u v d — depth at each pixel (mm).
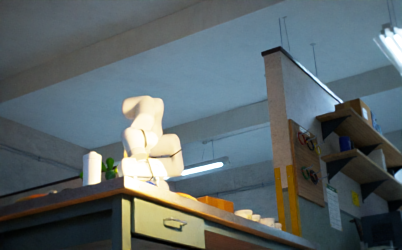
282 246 3151
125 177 2093
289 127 3898
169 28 5883
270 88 4042
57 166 8643
